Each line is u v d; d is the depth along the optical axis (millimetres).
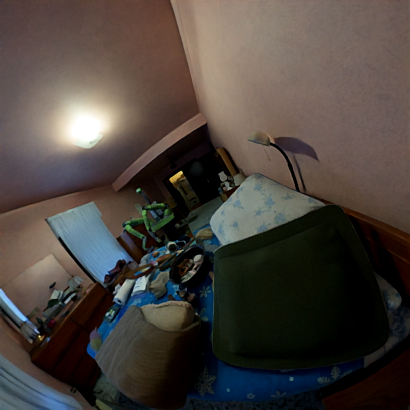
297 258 259
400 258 107
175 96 1442
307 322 179
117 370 173
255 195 519
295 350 162
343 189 341
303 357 151
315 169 461
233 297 315
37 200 1095
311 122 337
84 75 471
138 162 2795
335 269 194
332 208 264
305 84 250
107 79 643
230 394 160
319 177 458
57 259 1164
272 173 981
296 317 199
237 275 340
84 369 465
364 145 186
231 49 386
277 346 191
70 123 752
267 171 1064
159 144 2625
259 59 321
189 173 5499
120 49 459
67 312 795
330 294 177
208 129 2812
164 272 986
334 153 313
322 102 241
